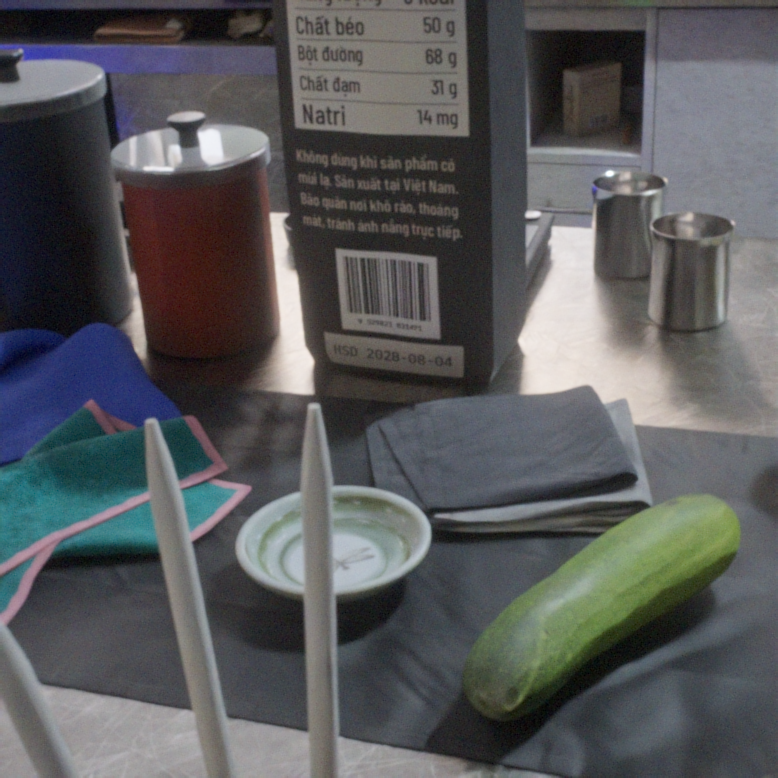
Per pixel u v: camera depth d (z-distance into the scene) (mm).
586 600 536
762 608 584
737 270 962
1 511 666
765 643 561
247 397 811
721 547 572
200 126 839
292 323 918
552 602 530
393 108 738
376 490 652
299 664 566
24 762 520
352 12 726
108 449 700
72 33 2482
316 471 287
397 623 589
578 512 649
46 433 754
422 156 748
